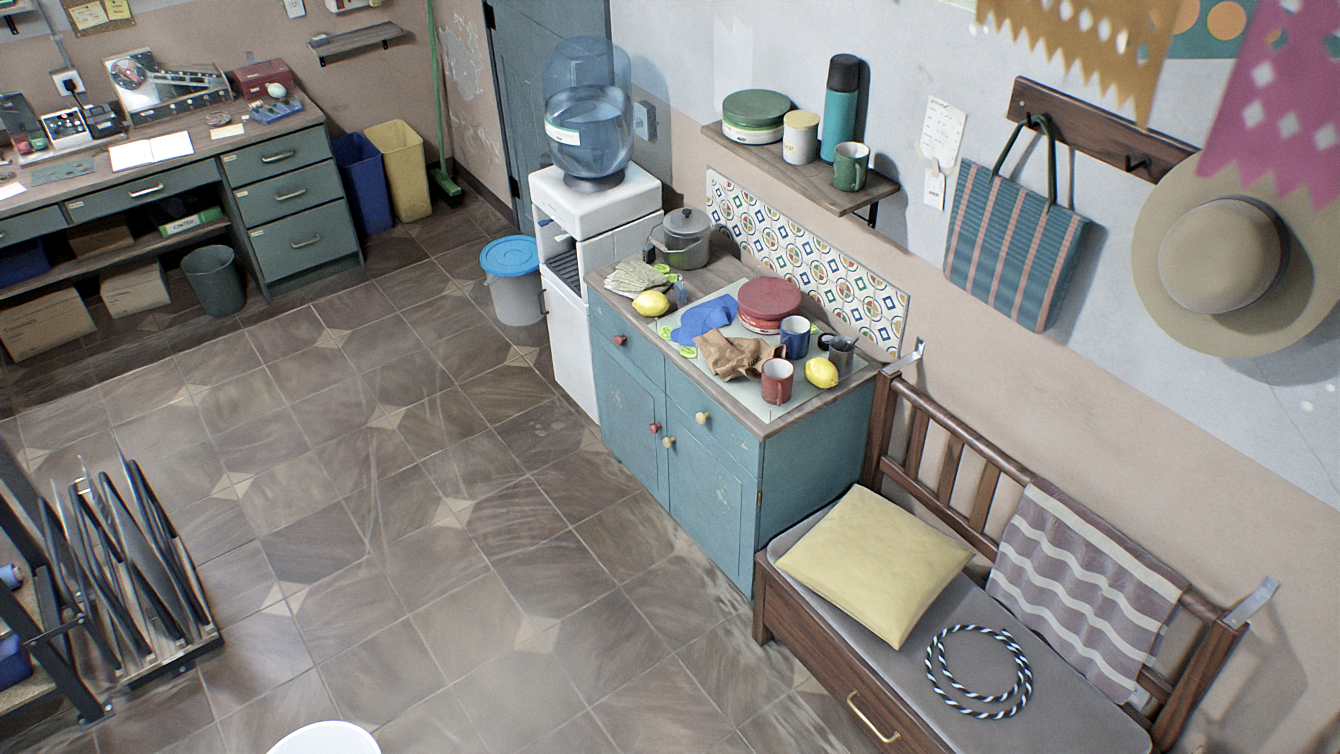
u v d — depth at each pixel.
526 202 4.336
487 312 4.041
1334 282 1.469
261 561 3.073
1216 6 1.501
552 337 3.452
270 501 3.268
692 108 2.864
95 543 3.153
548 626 2.854
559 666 2.754
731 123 2.401
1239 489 1.816
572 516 3.176
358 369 3.785
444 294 4.150
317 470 3.373
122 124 3.791
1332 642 1.784
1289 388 1.654
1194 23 1.539
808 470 2.570
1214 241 1.501
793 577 2.373
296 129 3.759
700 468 2.701
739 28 2.524
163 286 4.105
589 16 3.190
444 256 4.375
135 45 3.791
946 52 1.983
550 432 3.481
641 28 2.922
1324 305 1.487
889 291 2.428
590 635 2.826
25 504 2.702
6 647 2.605
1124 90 0.567
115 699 2.717
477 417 3.553
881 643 2.263
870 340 2.590
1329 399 1.604
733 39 2.563
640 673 2.727
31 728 2.662
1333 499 1.669
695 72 2.775
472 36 4.049
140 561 2.522
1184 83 1.593
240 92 3.985
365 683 2.728
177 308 4.137
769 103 2.423
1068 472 2.170
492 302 4.094
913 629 2.285
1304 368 1.618
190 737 2.621
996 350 2.207
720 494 2.658
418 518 3.190
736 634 2.813
